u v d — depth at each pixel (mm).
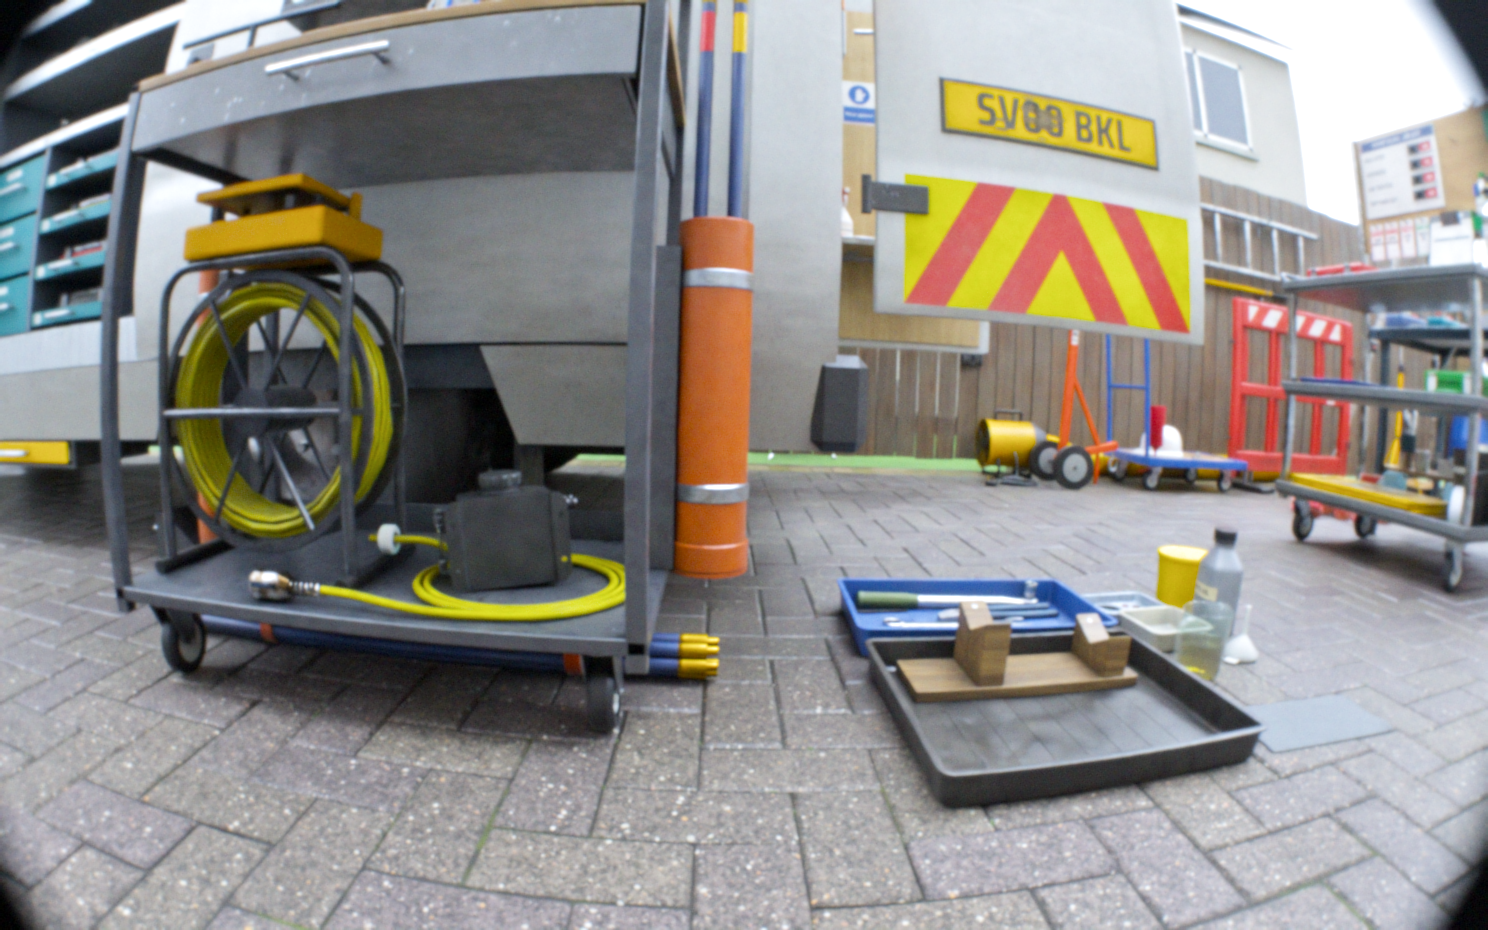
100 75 1430
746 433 1083
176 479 892
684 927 530
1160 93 1383
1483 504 1287
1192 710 878
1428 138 1485
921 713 941
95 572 1253
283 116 741
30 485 2228
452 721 868
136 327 1241
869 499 2742
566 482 2937
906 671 1044
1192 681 894
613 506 2448
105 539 1536
